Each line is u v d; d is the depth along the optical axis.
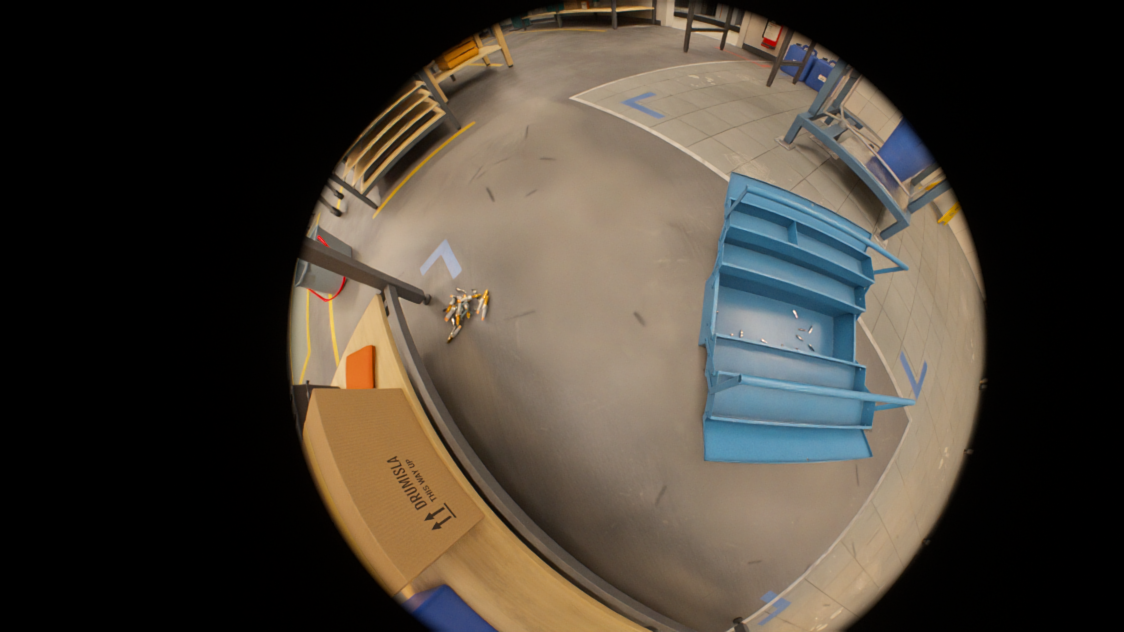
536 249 0.578
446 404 0.516
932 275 0.605
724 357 0.446
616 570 0.455
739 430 0.379
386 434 0.230
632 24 1.079
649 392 0.527
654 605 0.432
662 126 0.664
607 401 0.524
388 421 0.249
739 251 0.470
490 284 0.565
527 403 0.521
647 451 0.508
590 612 0.266
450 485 0.283
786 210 0.416
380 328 0.344
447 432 0.336
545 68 0.811
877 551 0.420
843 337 0.499
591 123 0.668
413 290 0.480
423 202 0.626
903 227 0.479
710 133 0.662
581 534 0.473
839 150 0.503
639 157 0.631
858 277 0.396
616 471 0.500
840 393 0.254
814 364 0.443
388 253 0.594
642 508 0.486
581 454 0.506
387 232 0.612
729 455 0.342
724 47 0.935
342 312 0.560
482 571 0.273
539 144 0.651
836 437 0.369
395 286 0.410
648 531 0.476
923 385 0.523
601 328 0.547
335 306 0.565
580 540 0.470
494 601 0.259
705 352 0.540
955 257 0.651
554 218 0.593
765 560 0.453
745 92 0.749
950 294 0.596
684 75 0.765
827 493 0.481
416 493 0.212
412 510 0.185
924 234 0.648
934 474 0.456
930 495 0.438
